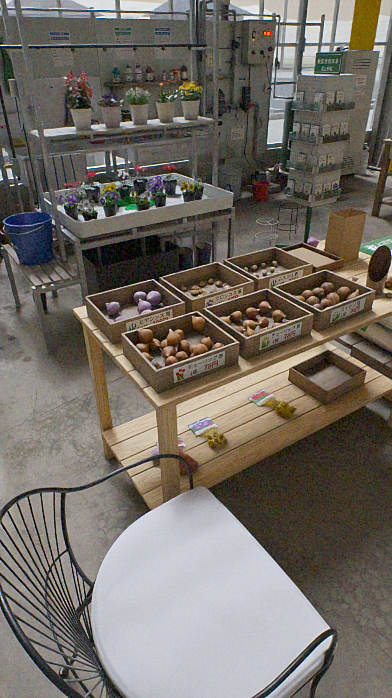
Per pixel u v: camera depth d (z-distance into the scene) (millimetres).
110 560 1104
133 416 2255
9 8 3815
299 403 2008
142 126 2679
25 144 4387
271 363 1354
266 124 5741
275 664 904
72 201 2681
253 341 1329
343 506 1785
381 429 2146
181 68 4739
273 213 5084
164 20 4542
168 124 2743
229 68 5137
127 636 954
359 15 1174
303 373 2183
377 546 1638
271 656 915
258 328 1489
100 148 4202
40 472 1960
